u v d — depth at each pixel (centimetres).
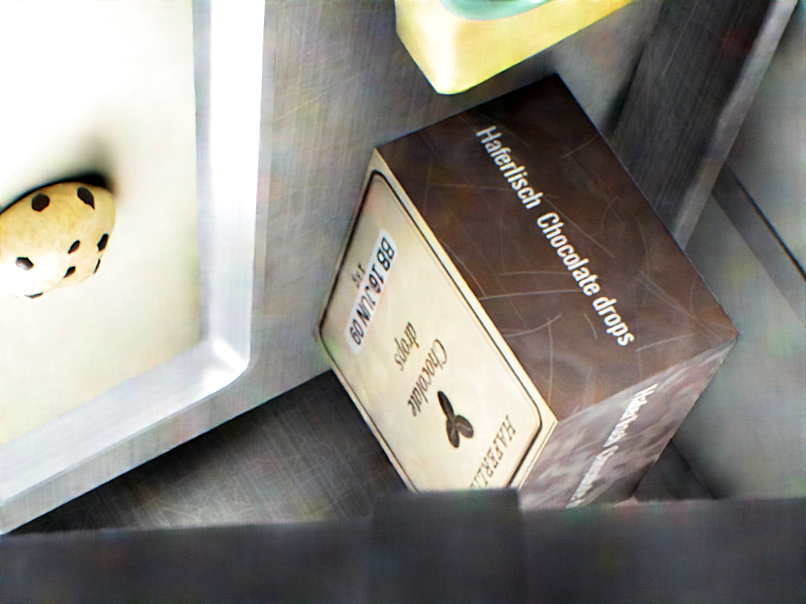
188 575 10.9
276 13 80.3
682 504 11.5
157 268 97.7
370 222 103.3
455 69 87.6
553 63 102.0
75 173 86.5
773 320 118.0
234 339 106.7
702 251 121.5
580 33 100.7
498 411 100.2
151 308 100.9
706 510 11.2
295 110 92.7
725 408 128.1
